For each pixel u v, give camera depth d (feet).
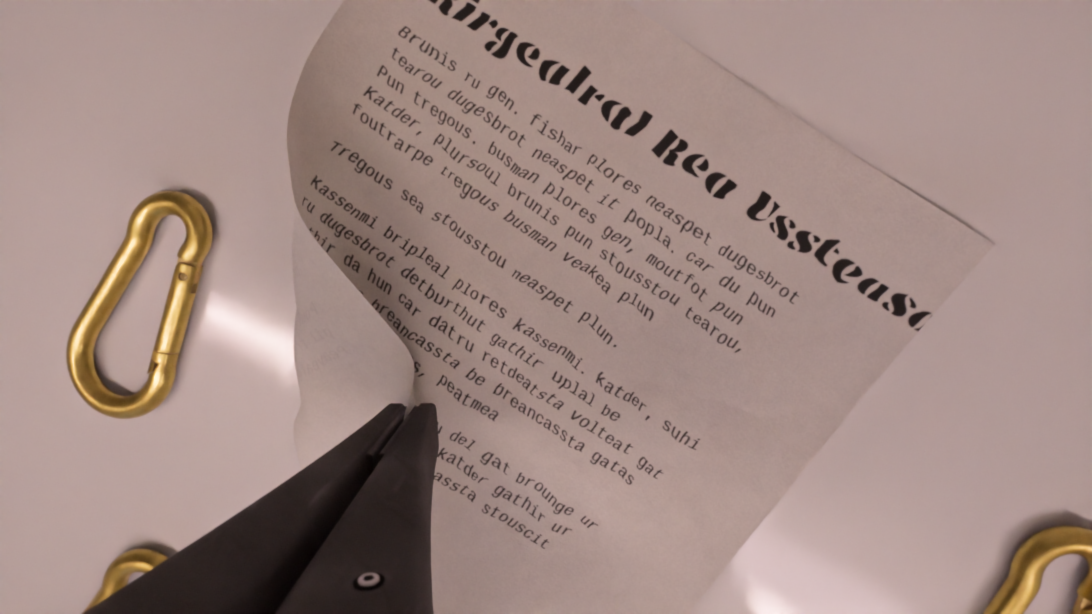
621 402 0.537
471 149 0.533
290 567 0.299
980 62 0.481
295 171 0.485
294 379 0.578
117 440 0.607
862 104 0.494
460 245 0.535
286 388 0.580
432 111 0.532
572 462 0.545
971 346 0.502
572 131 0.521
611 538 0.551
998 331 0.498
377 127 0.530
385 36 0.522
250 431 0.589
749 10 0.497
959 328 0.502
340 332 0.495
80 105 0.577
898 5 0.484
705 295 0.520
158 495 0.608
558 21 0.513
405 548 0.291
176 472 0.603
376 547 0.292
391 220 0.540
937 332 0.504
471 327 0.530
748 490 0.533
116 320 0.594
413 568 0.277
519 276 0.531
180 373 0.592
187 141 0.567
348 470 0.382
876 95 0.492
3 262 0.603
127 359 0.597
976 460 0.510
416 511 0.327
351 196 0.532
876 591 0.531
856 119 0.496
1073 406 0.497
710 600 0.550
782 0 0.494
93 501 0.617
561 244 0.529
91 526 0.620
